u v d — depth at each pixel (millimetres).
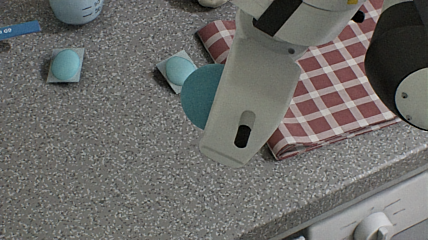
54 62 1513
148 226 1364
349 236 1514
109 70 1525
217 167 1419
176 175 1412
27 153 1437
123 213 1377
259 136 938
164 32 1568
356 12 948
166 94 1497
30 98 1495
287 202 1384
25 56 1543
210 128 942
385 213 1523
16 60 1539
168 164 1423
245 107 927
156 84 1508
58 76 1504
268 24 917
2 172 1418
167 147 1440
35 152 1438
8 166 1424
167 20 1583
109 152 1436
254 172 1414
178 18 1585
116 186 1403
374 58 825
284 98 937
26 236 1357
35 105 1487
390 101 827
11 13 1596
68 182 1407
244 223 1365
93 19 1586
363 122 1452
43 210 1381
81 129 1461
